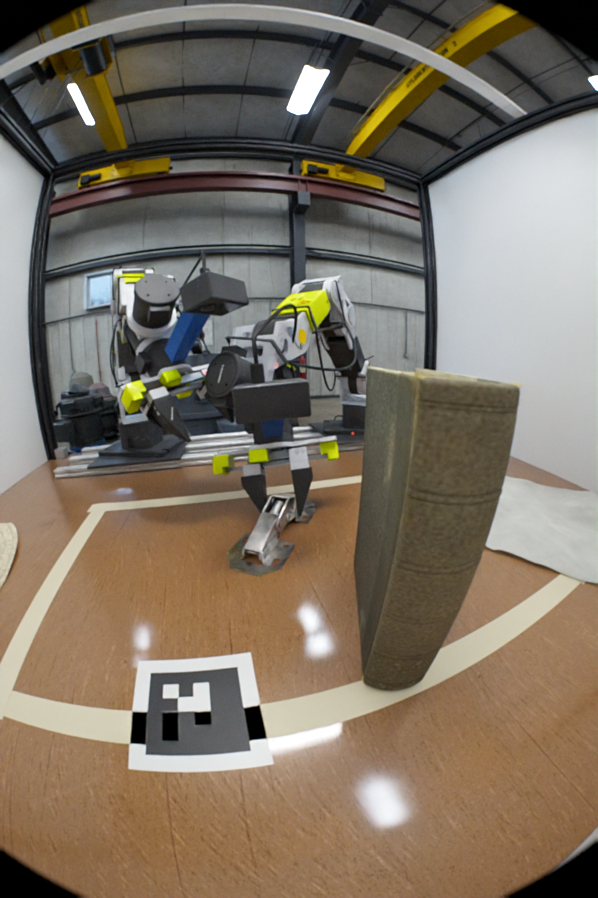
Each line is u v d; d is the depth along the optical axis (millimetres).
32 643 148
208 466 563
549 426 465
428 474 99
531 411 508
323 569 277
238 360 302
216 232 5129
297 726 127
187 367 350
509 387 84
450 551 104
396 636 127
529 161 277
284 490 456
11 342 435
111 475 518
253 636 199
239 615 220
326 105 2706
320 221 5531
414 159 4729
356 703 140
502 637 167
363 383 639
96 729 101
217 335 5784
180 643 186
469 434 89
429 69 1195
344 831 57
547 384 456
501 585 223
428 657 132
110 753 88
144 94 2100
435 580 110
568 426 418
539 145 225
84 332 4955
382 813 65
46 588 214
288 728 125
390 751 104
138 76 1578
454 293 671
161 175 3622
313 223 5517
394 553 124
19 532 299
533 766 59
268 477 507
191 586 251
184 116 3124
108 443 3441
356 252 6002
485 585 228
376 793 78
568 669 114
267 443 355
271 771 97
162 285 290
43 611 185
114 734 102
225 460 361
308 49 1569
